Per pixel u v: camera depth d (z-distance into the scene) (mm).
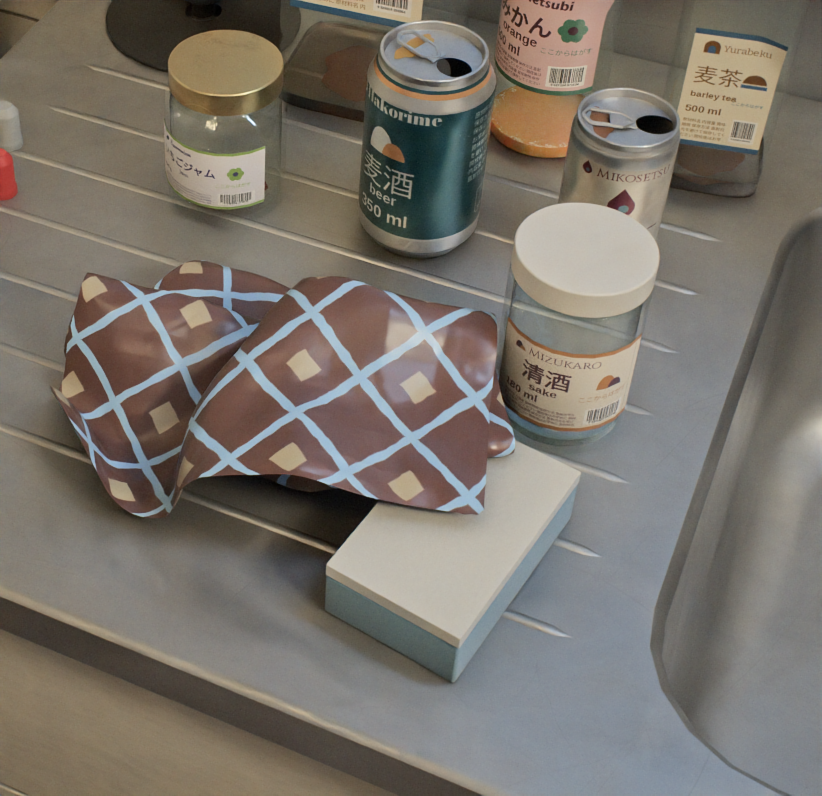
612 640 735
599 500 795
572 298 746
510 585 734
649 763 690
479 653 730
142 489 792
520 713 708
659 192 855
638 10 1056
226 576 762
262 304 869
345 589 726
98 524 785
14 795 910
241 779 790
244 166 918
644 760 691
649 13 1054
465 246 935
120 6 1114
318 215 956
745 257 927
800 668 927
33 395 848
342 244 936
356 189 973
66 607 749
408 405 770
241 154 911
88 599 752
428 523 742
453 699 713
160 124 1022
